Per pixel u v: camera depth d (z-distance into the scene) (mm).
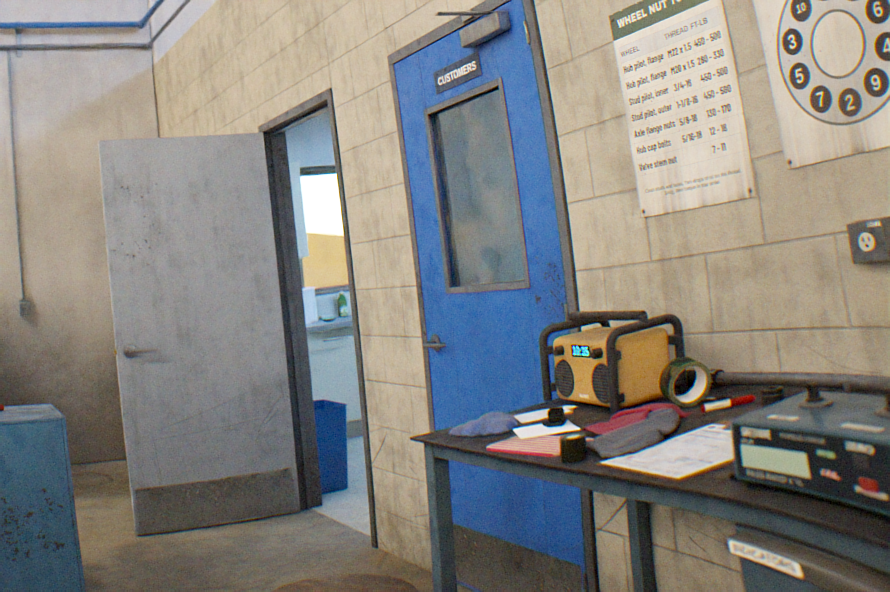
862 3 1527
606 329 1996
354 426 6092
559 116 2545
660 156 2121
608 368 1746
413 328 3315
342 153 3958
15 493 2121
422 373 3228
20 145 6646
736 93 1874
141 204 4571
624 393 1741
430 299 3194
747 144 1832
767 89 1784
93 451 6059
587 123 2420
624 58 2271
